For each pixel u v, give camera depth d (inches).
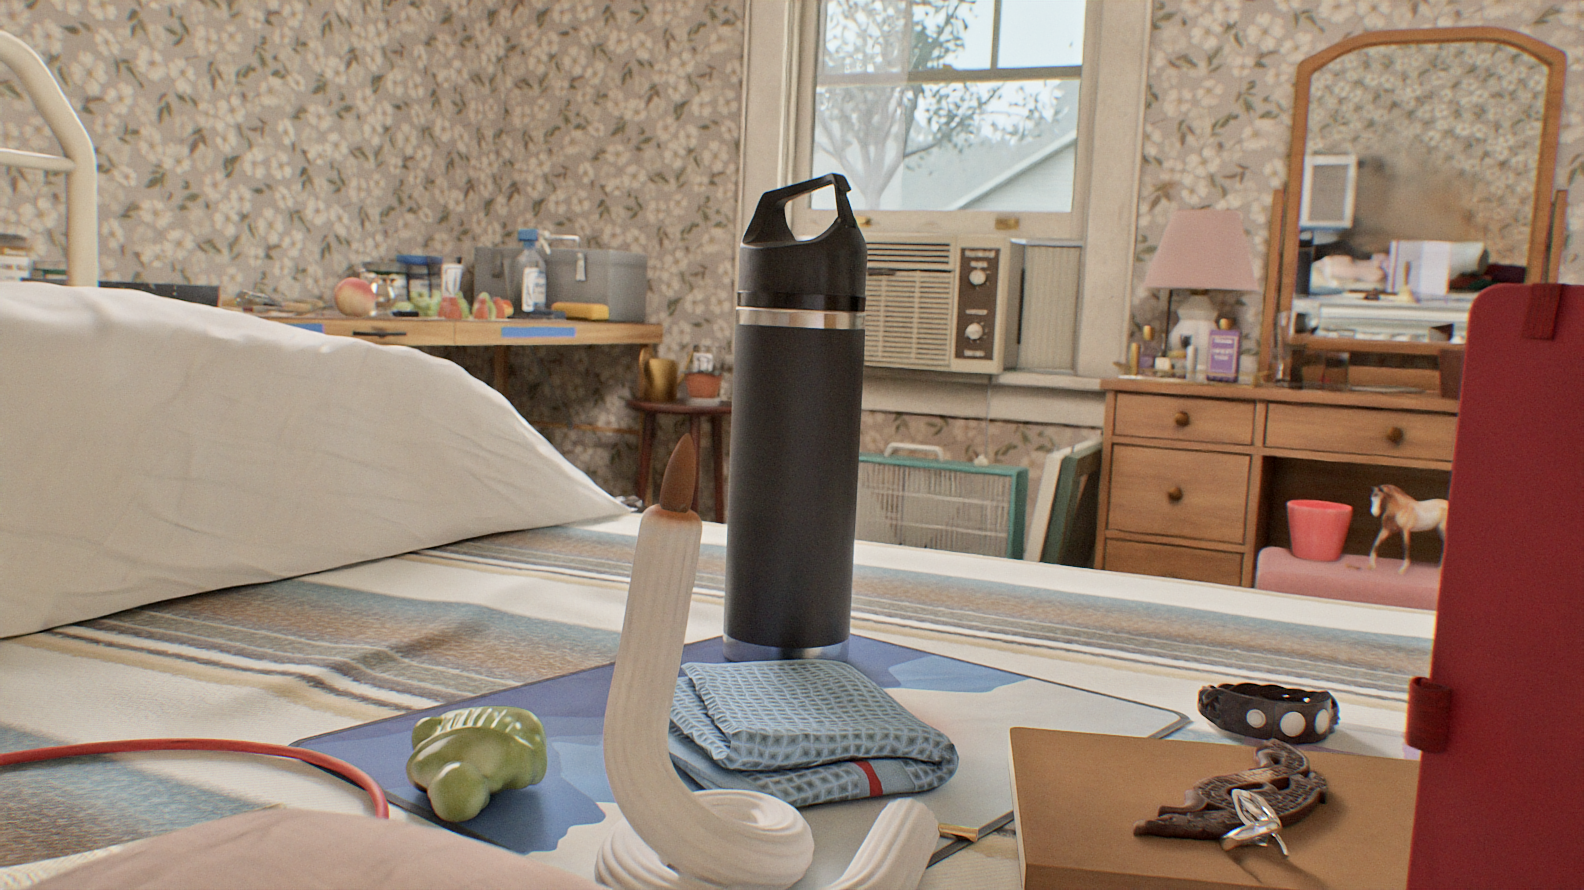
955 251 122.24
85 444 31.75
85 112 101.70
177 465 33.46
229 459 35.08
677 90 139.71
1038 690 27.34
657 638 16.13
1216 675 29.29
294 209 121.97
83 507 30.83
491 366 151.24
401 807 19.64
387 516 38.43
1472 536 12.16
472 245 146.19
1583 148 105.53
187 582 31.61
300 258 123.16
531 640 29.63
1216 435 101.59
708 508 142.39
